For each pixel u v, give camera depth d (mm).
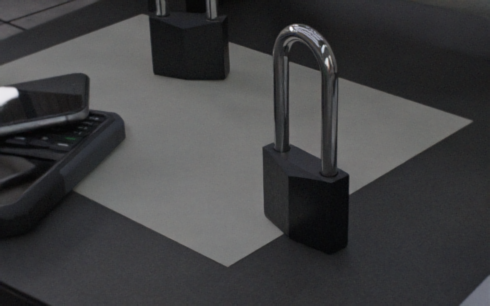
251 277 537
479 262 542
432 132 666
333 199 537
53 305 521
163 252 559
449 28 816
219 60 737
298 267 543
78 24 848
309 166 546
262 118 691
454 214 582
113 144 654
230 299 521
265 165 568
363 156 642
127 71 763
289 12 856
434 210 587
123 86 741
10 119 646
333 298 519
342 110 698
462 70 747
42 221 590
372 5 864
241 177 625
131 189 617
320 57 511
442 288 523
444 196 599
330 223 542
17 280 541
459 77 737
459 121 678
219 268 544
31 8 2644
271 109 702
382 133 667
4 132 641
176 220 585
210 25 726
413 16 840
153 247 563
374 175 622
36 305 529
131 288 532
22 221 573
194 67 741
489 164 629
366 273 536
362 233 569
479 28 814
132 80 750
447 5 736
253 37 812
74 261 554
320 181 535
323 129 526
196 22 728
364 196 602
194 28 728
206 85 738
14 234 573
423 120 681
